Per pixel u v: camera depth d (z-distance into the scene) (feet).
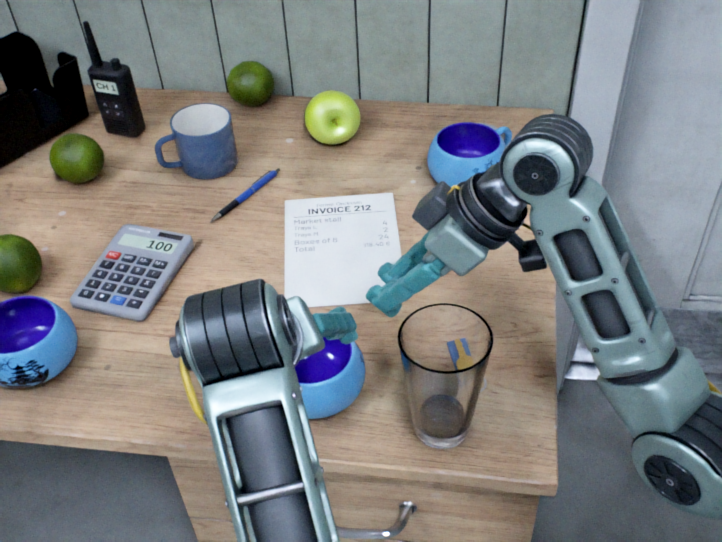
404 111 4.409
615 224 2.488
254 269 3.605
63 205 3.948
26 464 5.753
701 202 5.021
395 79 4.419
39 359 3.079
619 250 2.520
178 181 4.050
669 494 2.575
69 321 3.214
